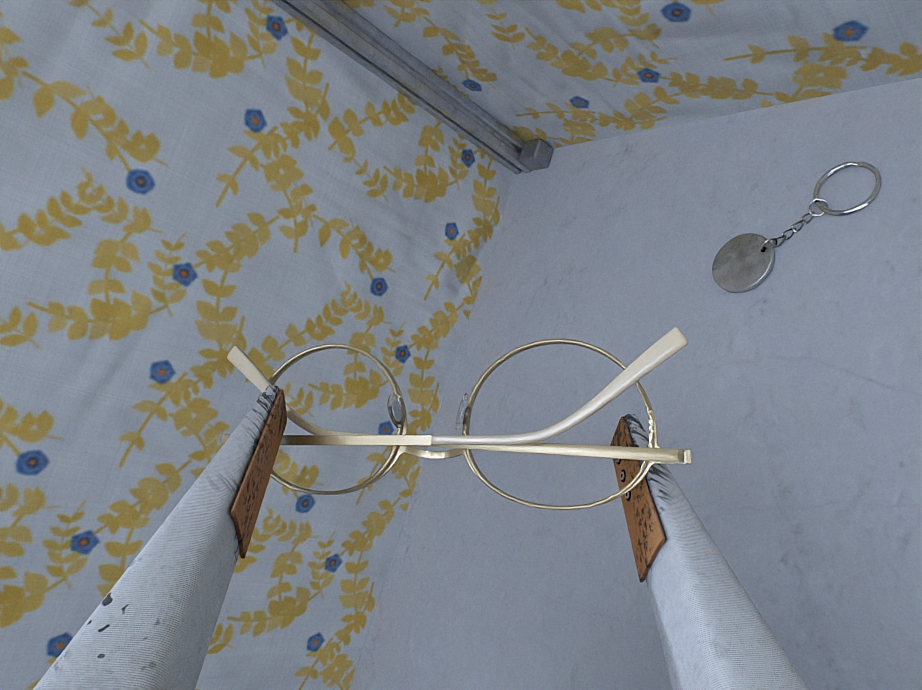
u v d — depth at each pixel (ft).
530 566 1.260
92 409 1.133
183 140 1.171
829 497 0.893
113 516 1.178
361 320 1.462
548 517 1.263
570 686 1.111
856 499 0.867
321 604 1.491
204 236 1.217
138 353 1.169
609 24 1.083
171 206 1.173
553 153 1.612
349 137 1.383
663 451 0.475
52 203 1.056
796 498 0.926
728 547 0.978
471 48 1.289
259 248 1.288
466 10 1.171
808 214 1.040
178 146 1.167
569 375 1.337
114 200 1.113
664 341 0.462
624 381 0.467
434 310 1.592
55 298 1.075
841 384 0.927
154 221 1.158
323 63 1.324
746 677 0.368
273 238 1.304
